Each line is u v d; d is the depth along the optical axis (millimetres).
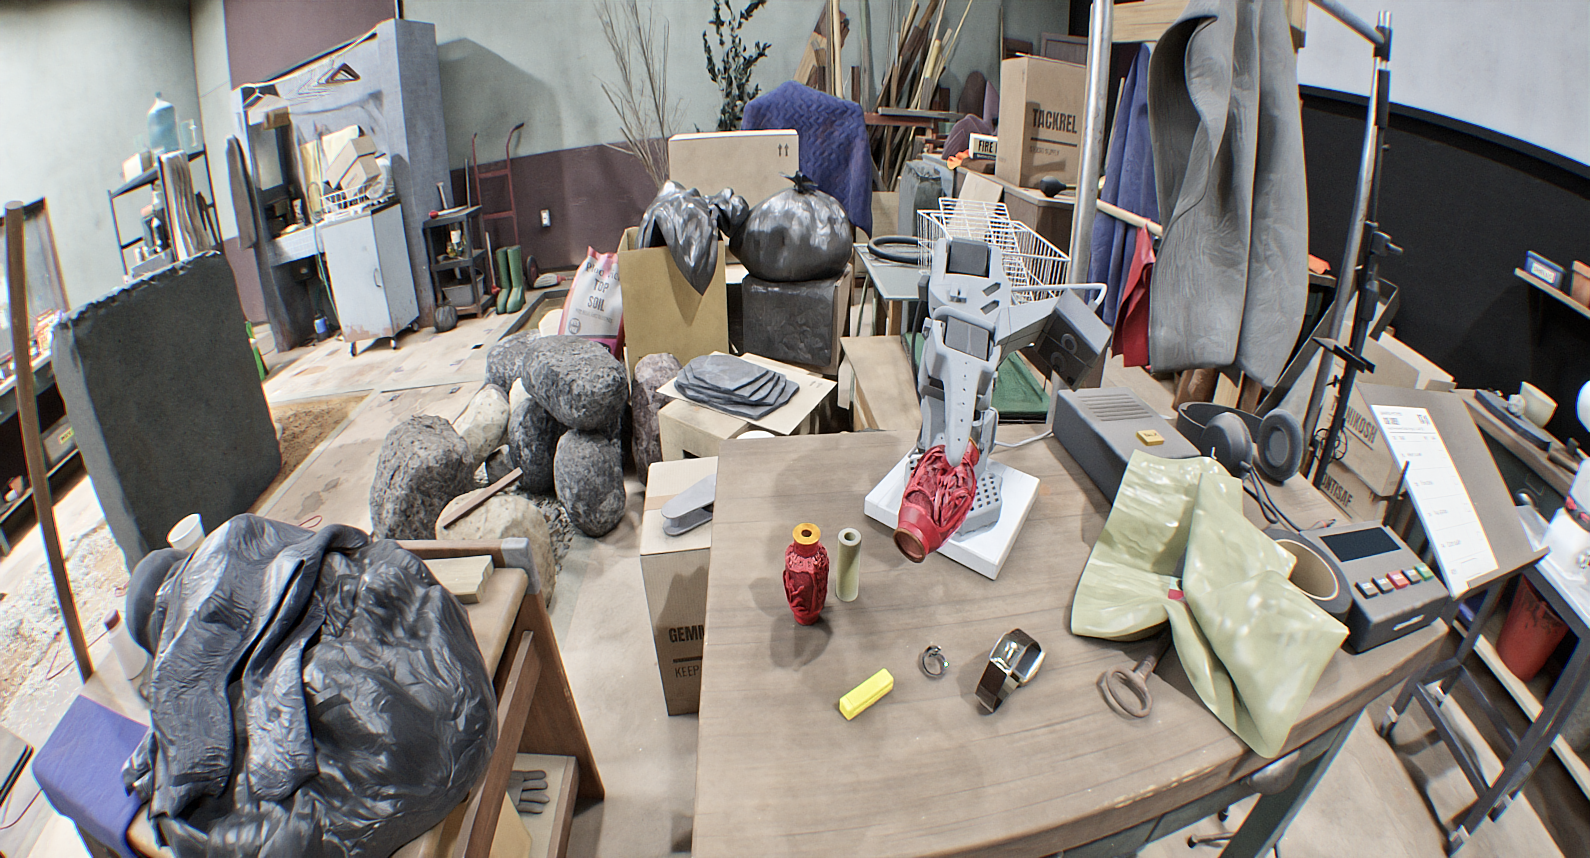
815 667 418
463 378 3122
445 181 4025
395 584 590
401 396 2922
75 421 1047
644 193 4556
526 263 4485
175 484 1535
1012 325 339
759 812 325
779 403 1777
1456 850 686
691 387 1827
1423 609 342
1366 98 1585
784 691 400
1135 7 1263
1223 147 748
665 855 1090
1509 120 862
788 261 2084
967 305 369
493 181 4338
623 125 4317
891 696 395
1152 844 833
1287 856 902
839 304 2161
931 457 321
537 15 3844
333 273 3282
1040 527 546
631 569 1829
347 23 3480
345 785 435
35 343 1723
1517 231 928
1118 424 597
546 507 2137
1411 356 1346
